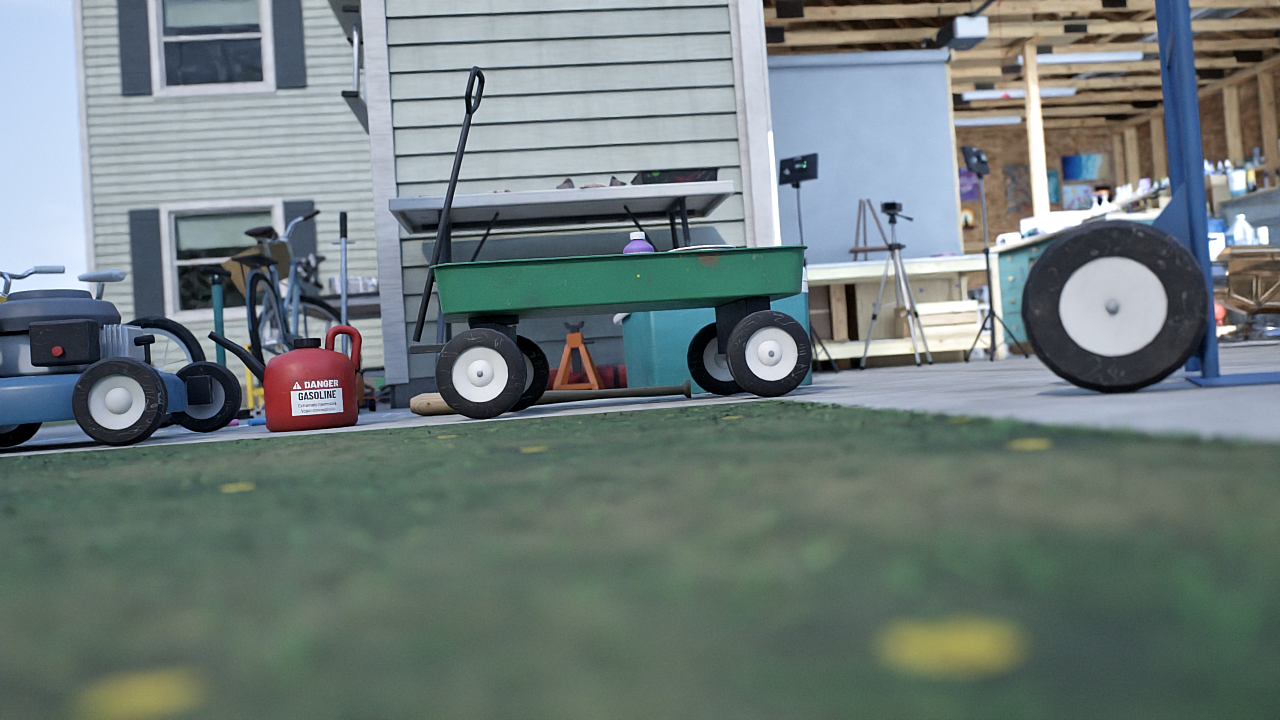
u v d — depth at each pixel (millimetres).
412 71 4324
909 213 6580
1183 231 1491
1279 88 10317
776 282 2434
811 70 6538
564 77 4382
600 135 4388
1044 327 1512
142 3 12032
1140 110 12249
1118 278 1475
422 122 4313
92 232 11929
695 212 4341
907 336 6294
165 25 12170
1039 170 9181
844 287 6875
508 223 4217
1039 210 9173
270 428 2415
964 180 12837
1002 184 12905
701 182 3762
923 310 6186
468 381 2297
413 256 4298
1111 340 1480
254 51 14488
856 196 6546
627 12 4420
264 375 2424
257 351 4566
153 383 2197
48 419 2222
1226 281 4602
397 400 4276
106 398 2197
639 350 3281
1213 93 11217
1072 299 1500
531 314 2529
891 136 6580
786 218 6499
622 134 4398
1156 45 9688
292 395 2380
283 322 5167
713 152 4437
